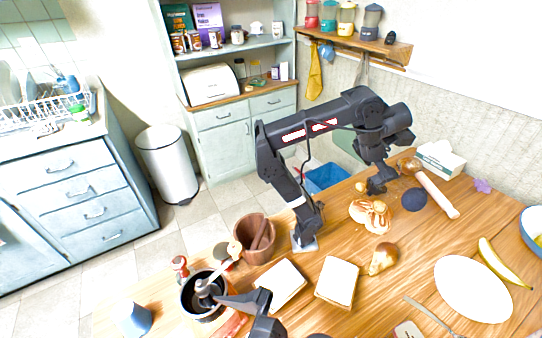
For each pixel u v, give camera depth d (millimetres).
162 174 1746
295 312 641
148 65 1625
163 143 1622
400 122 531
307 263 748
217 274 520
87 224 1358
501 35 828
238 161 2035
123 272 1518
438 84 1046
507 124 898
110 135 1253
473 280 678
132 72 1598
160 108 1808
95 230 1402
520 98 829
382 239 808
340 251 777
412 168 1024
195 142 1796
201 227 1774
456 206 911
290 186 606
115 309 564
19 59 1295
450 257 692
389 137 595
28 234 1221
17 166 1054
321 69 1677
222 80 1632
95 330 619
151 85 1697
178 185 1846
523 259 742
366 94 491
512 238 800
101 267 1548
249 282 706
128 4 1414
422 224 851
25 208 1171
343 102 506
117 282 1470
